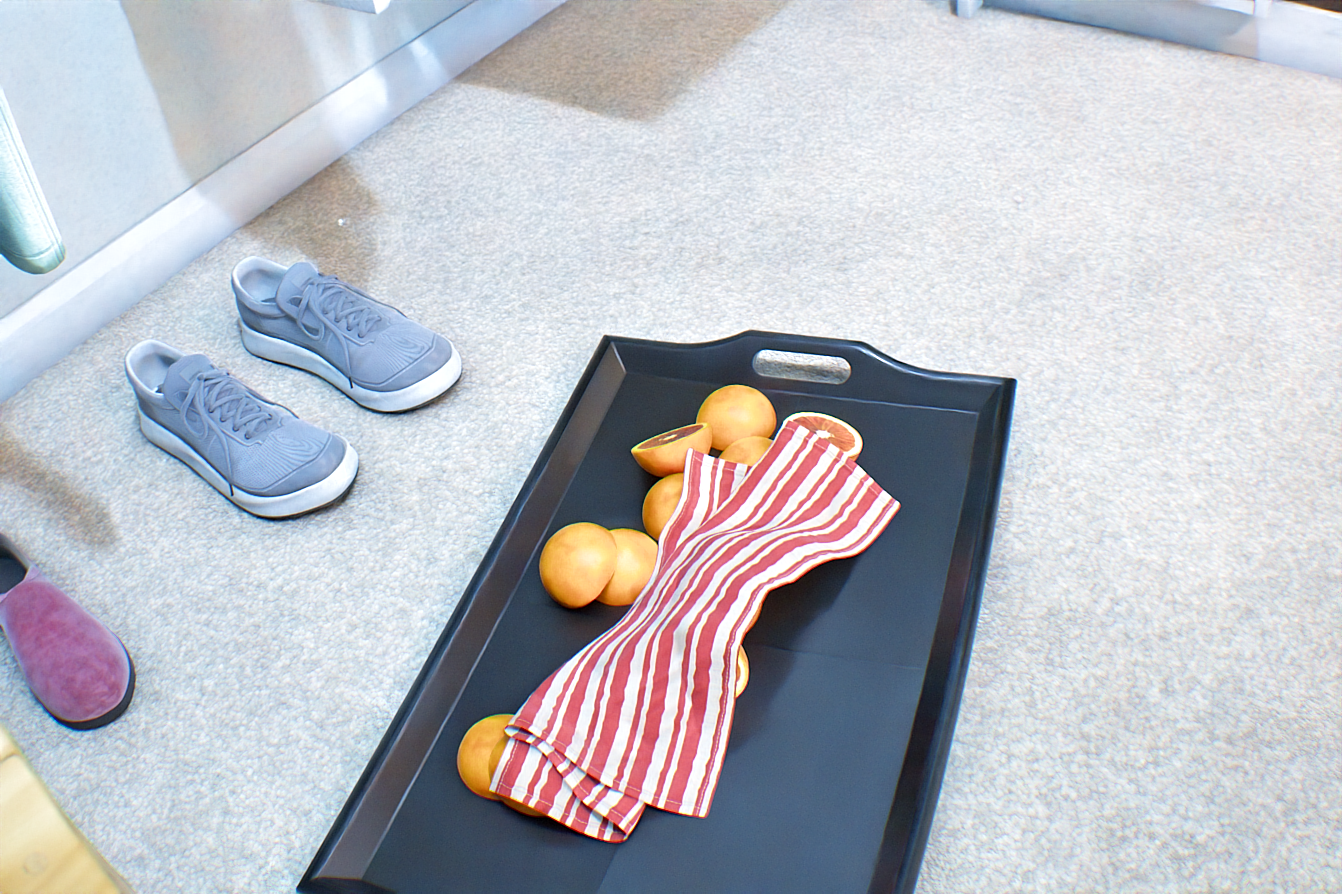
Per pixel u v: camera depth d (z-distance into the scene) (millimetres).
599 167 1551
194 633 1017
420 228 1501
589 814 793
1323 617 807
